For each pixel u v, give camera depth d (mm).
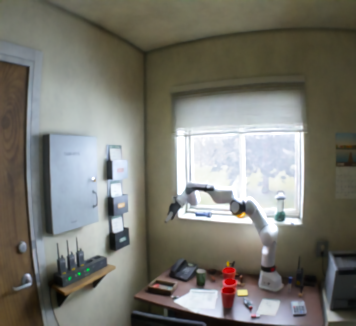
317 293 1551
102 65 1952
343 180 1694
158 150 2484
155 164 2505
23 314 1234
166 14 1786
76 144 1621
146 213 2575
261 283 1829
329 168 1755
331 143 1738
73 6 1516
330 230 1756
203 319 2134
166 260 2487
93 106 1879
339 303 1307
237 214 1905
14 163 1255
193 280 2059
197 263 2333
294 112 1851
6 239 1184
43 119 1450
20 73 1258
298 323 1276
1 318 1078
